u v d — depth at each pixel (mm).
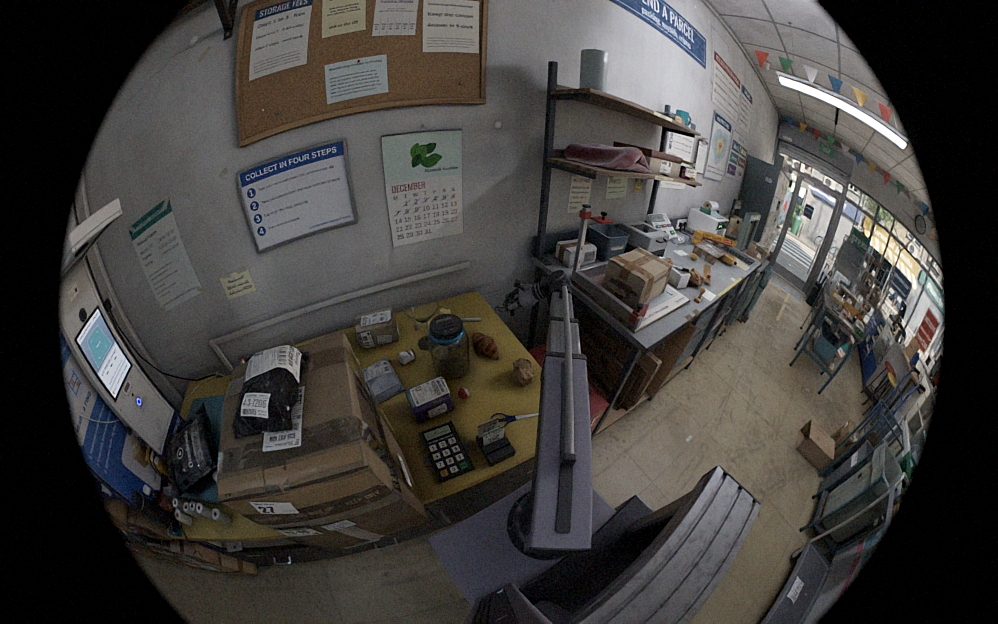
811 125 1566
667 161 1047
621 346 1458
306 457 267
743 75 1280
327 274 935
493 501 999
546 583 323
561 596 298
